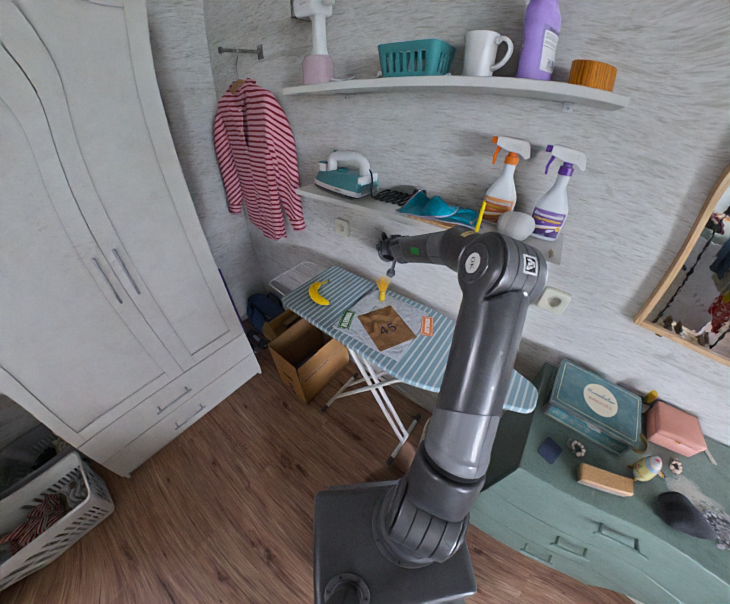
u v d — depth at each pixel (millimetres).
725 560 348
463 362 331
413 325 914
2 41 367
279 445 1332
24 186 482
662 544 370
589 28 376
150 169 786
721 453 480
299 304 1010
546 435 636
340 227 1196
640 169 455
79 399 807
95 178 659
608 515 445
